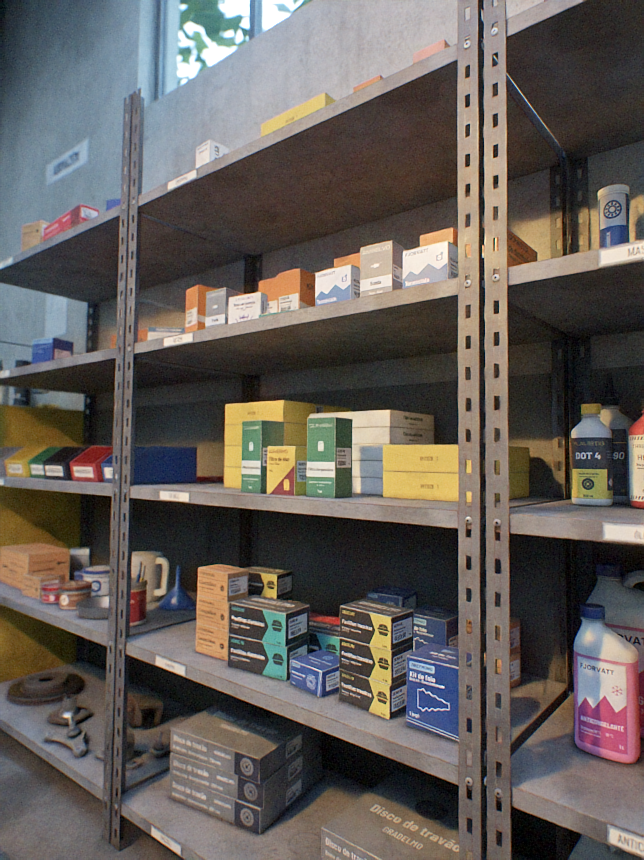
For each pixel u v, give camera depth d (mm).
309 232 1726
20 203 3138
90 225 1713
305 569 1747
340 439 1188
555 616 1277
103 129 2622
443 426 1480
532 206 1362
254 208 1563
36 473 1969
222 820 1406
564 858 1242
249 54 2019
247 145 1293
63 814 1617
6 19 3379
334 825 1209
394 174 1367
